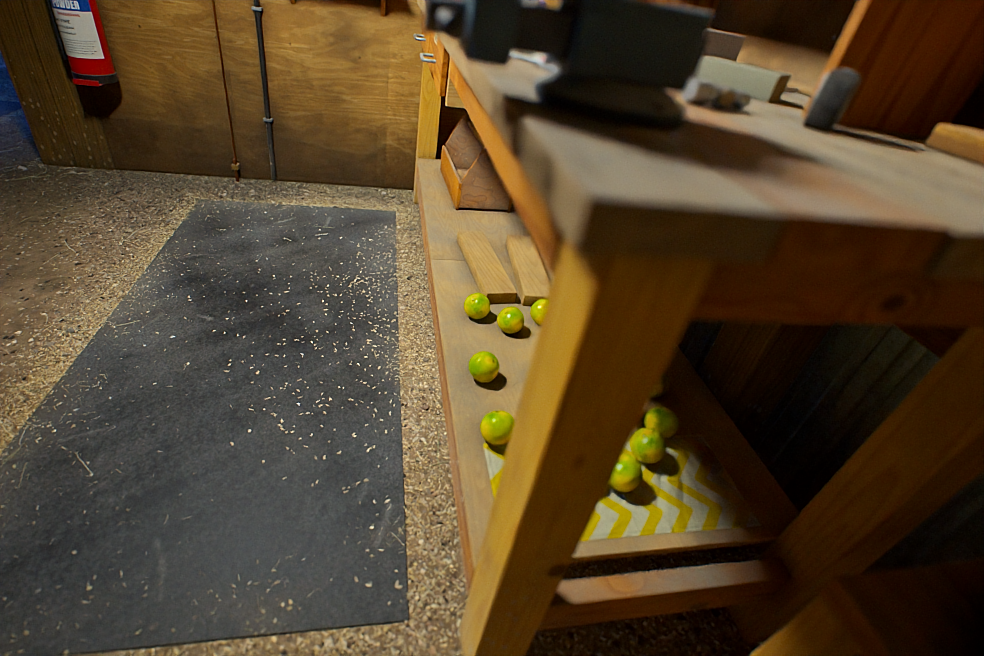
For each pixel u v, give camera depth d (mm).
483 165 1777
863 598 505
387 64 2193
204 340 1417
